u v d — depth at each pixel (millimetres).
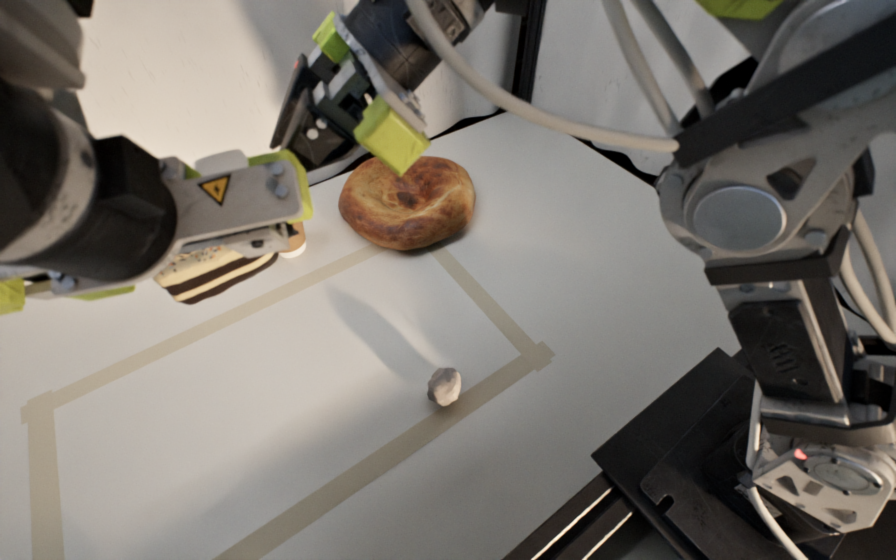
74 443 450
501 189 723
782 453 299
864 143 157
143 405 477
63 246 144
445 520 404
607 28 704
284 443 450
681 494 368
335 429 460
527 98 876
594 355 518
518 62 911
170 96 550
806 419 257
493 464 437
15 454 443
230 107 587
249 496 417
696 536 348
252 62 563
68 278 184
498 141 817
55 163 131
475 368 507
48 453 444
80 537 395
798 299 220
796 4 151
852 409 256
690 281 593
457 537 395
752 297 235
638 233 655
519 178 743
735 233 205
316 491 420
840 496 278
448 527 400
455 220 621
